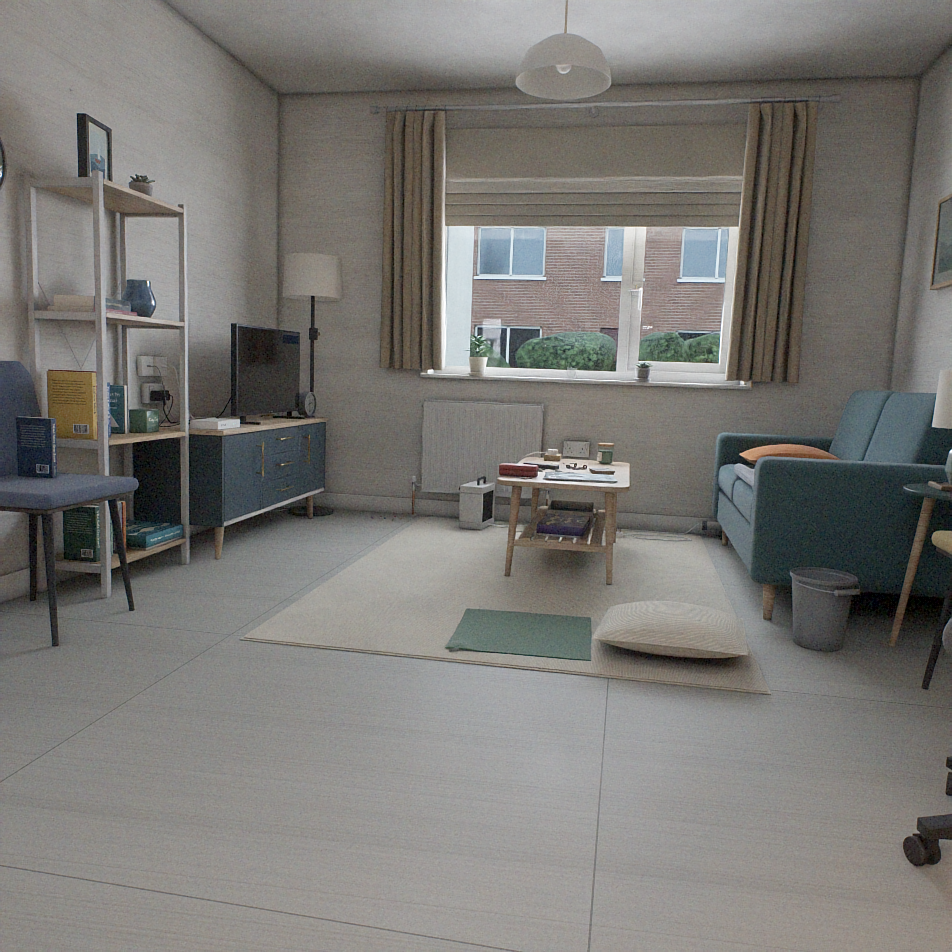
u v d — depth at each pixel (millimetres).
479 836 1505
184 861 1397
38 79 2860
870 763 1856
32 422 2642
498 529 4447
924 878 1427
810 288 4317
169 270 3729
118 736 1852
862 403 3718
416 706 2077
